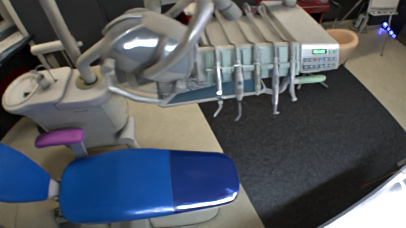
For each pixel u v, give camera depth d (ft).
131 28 1.313
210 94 2.983
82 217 3.604
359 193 5.499
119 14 6.476
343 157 6.234
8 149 3.218
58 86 3.463
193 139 6.543
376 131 6.838
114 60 1.371
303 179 5.820
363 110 7.405
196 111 7.168
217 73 2.232
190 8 6.606
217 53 2.209
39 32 4.573
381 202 3.131
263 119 7.047
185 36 1.239
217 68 2.197
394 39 11.009
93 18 5.025
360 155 6.268
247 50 2.232
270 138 6.626
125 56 1.373
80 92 3.508
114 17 6.488
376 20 10.827
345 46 5.805
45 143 3.754
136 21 1.362
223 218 5.159
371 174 5.853
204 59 2.213
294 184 5.733
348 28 11.125
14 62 5.190
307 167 6.045
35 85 3.629
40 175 3.771
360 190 5.554
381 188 3.302
